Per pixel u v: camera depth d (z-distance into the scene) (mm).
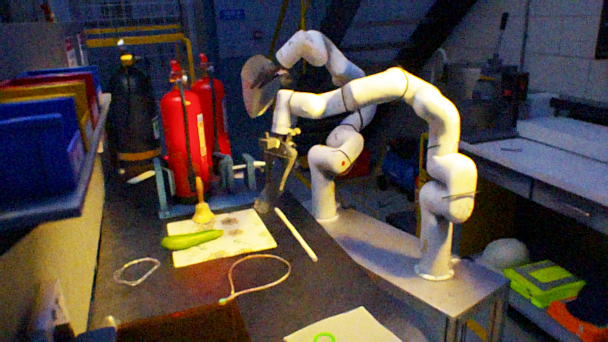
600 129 2088
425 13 3644
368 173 4509
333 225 1891
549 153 2063
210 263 1386
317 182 1876
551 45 2577
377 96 1343
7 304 596
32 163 430
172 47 5664
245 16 5614
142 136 2380
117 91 2291
